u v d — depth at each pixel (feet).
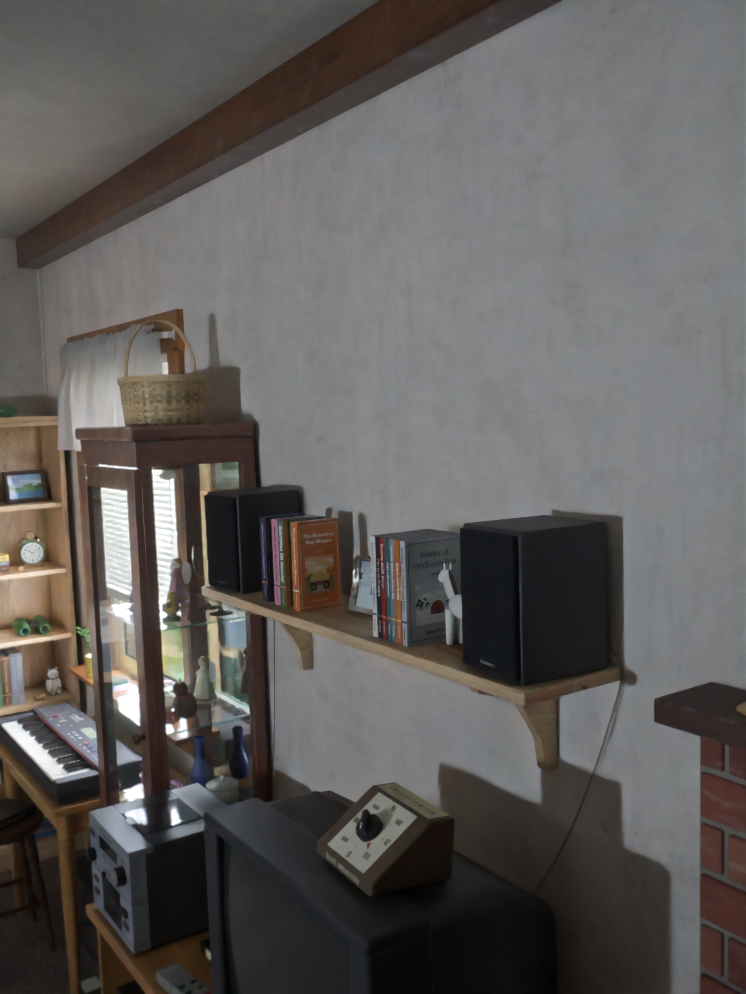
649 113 4.585
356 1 5.824
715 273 4.356
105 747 8.880
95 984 10.014
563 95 5.027
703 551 4.533
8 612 13.243
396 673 6.765
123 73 6.917
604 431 4.982
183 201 9.105
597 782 5.229
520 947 4.820
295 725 8.090
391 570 5.635
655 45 4.524
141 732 7.944
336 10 5.946
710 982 4.455
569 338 5.133
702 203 4.382
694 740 4.666
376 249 6.545
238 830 5.201
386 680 6.879
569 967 5.535
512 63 5.319
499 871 5.993
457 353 5.920
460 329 5.877
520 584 4.656
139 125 8.162
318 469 7.429
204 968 6.587
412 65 5.840
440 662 5.202
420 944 4.234
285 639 8.113
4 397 13.102
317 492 7.470
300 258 7.394
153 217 9.744
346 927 4.208
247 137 7.326
